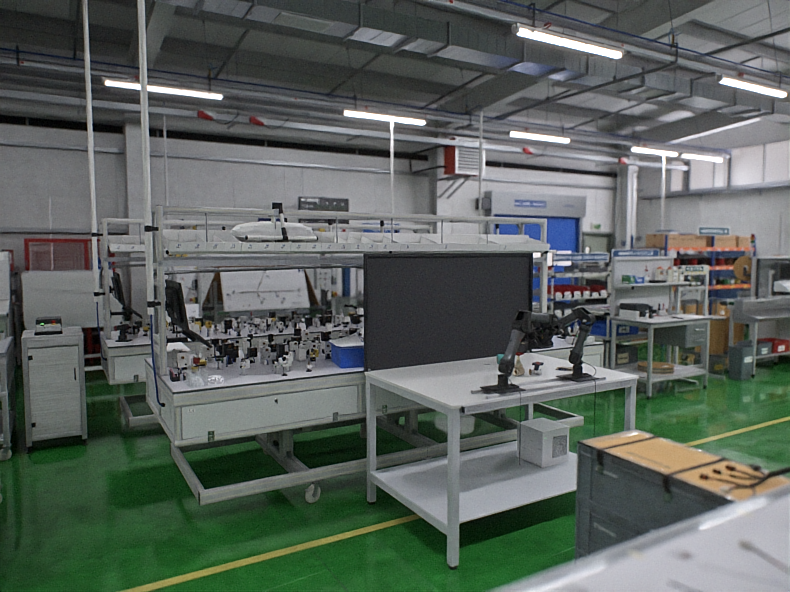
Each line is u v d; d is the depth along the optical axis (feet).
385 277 13.244
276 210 13.938
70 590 9.921
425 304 13.829
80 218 31.895
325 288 36.066
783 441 17.613
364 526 12.212
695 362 27.520
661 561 5.067
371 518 12.576
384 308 13.284
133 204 31.593
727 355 28.947
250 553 11.128
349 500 13.481
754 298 28.430
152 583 10.126
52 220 31.253
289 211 14.111
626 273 24.136
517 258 15.148
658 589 4.649
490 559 10.907
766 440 17.706
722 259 37.562
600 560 5.088
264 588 9.977
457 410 10.350
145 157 12.155
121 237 18.681
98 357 29.939
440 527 10.784
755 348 26.621
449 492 10.489
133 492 13.933
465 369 13.366
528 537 11.741
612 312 23.838
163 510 12.969
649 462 8.320
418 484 12.436
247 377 12.712
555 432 13.518
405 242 16.516
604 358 25.235
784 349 28.066
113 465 15.682
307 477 13.214
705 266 26.367
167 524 12.307
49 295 24.203
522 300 15.328
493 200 44.712
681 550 5.252
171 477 14.851
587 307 25.606
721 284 37.620
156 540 11.629
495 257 14.785
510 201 45.542
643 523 8.244
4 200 30.145
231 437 12.047
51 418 16.849
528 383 11.771
